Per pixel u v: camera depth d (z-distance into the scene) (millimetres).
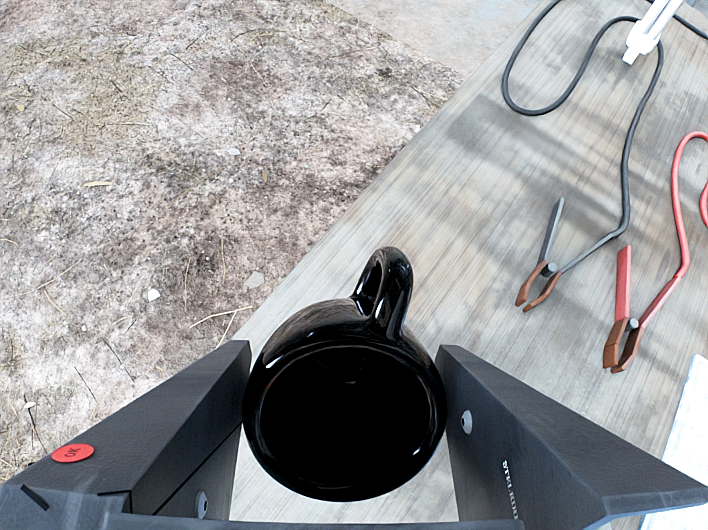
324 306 143
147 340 1105
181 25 1603
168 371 1078
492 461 99
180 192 1294
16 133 1345
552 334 391
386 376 172
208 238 1238
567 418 87
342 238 415
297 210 1297
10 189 1256
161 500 67
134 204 1266
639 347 392
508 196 450
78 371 1056
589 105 518
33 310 1109
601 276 420
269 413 138
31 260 1167
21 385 1026
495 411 99
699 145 509
